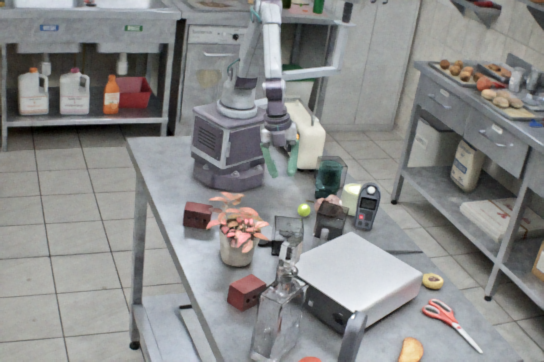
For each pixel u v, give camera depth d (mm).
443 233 3950
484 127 3302
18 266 3085
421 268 1862
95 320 2842
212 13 4100
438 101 3646
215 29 4166
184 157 2266
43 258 3173
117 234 3456
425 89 3752
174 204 1982
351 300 1551
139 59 4701
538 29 3777
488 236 3484
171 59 4182
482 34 4255
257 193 2114
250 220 1677
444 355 1540
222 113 2051
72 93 4140
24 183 3771
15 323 2736
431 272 1851
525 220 3585
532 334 3175
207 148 2079
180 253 1764
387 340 1564
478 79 3559
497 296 3433
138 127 4669
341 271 1652
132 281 2563
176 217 1920
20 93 4032
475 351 1566
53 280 3040
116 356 2669
